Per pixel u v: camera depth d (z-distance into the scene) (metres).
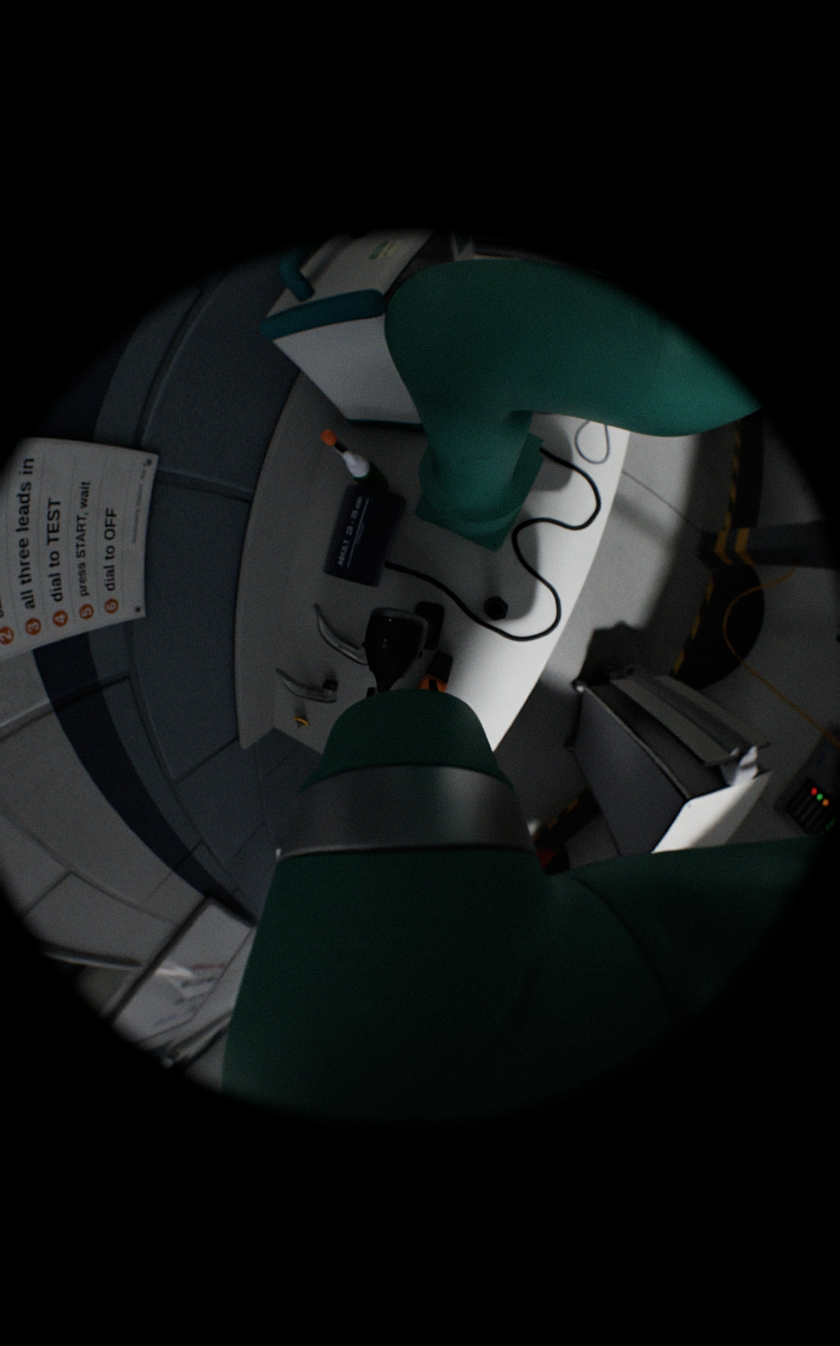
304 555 0.351
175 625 0.225
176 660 0.244
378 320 0.059
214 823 0.407
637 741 0.552
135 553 0.134
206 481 0.171
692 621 0.741
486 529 0.242
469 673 0.354
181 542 0.185
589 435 0.172
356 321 0.060
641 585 0.803
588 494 0.212
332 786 0.051
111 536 0.102
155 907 0.213
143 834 0.213
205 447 0.140
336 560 0.288
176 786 0.288
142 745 0.212
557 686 1.119
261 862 0.721
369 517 0.259
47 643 0.071
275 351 0.105
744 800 0.221
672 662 0.858
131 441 0.068
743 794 0.220
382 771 0.051
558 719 1.178
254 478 0.226
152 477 0.109
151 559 0.159
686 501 0.526
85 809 0.118
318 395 0.190
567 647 1.037
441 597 0.325
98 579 0.107
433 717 0.086
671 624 0.800
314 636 0.401
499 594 0.302
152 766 0.233
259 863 0.704
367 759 0.055
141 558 0.144
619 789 0.632
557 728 1.197
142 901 0.186
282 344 0.077
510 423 0.086
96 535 0.087
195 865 0.348
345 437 0.259
